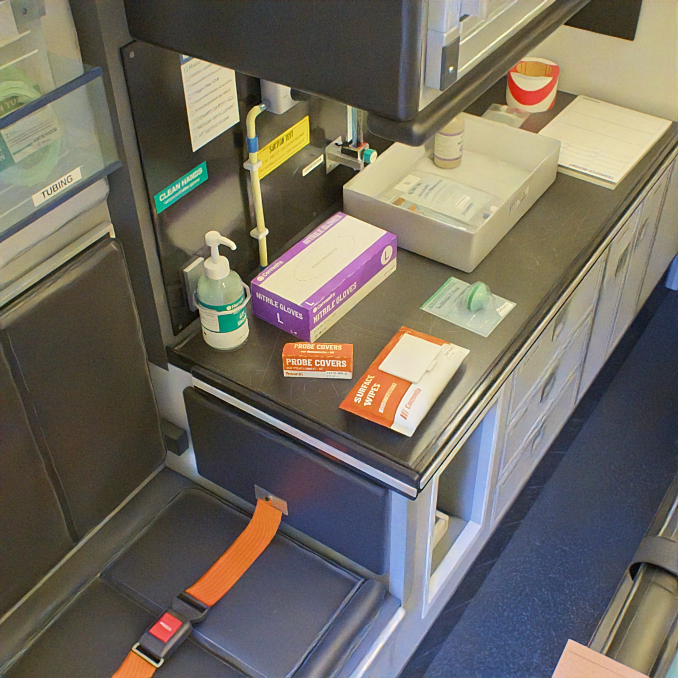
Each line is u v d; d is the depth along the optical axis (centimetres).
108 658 133.1
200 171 133.8
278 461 139.2
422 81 96.6
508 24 103.9
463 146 187.2
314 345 138.6
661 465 218.0
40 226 117.6
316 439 131.0
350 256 150.5
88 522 142.1
